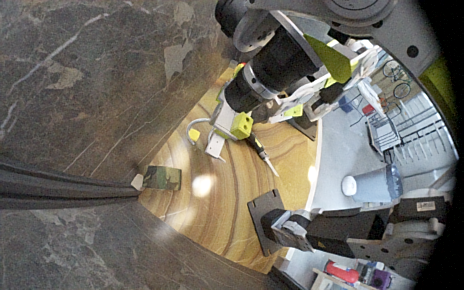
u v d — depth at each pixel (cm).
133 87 18.3
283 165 40.2
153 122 29.6
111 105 16.3
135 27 11.9
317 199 109.3
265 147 42.9
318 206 105.7
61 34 5.7
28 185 5.9
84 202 14.4
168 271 13.5
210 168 39.7
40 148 8.5
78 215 12.2
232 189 37.1
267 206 33.8
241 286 16.0
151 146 35.0
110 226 15.6
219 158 40.5
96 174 19.5
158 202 35.0
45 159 9.5
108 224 15.7
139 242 16.8
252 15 7.8
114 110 17.3
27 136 6.7
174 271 14.2
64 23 5.3
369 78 172.5
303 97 18.5
